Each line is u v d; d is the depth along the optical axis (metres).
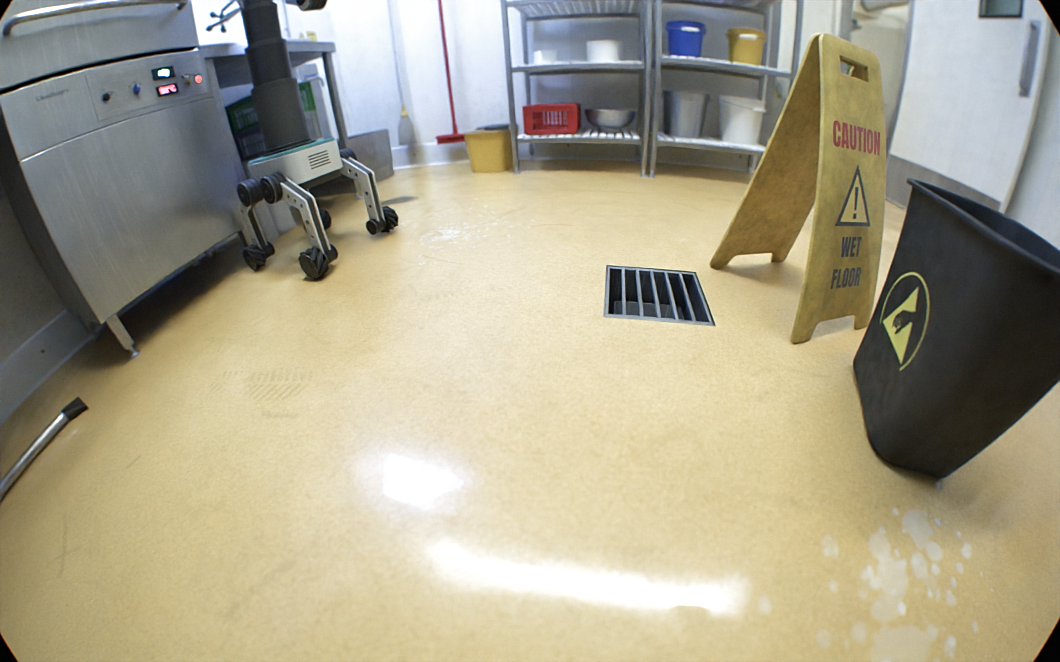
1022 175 0.662
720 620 0.273
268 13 0.669
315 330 0.769
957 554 0.222
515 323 0.738
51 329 0.683
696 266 0.902
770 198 0.715
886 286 0.436
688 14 1.521
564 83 1.971
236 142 1.384
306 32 1.715
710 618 0.277
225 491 0.418
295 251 1.242
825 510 0.344
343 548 0.367
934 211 0.293
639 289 0.820
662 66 1.714
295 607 0.297
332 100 1.472
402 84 2.149
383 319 0.785
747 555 0.326
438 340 0.708
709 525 0.366
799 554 0.309
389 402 0.575
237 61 0.946
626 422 0.513
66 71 0.474
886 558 0.265
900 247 0.394
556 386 0.585
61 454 0.413
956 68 0.812
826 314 0.598
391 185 2.015
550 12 1.594
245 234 1.123
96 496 0.358
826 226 0.525
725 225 1.154
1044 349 0.147
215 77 0.830
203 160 0.864
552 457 0.474
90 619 0.190
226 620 0.265
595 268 0.916
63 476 0.369
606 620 0.295
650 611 0.296
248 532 0.369
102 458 0.430
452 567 0.354
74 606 0.191
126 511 0.352
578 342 0.674
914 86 1.172
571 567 0.348
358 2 1.779
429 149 2.420
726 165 2.019
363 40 1.963
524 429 0.517
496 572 0.348
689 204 1.356
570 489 0.431
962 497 0.278
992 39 0.512
